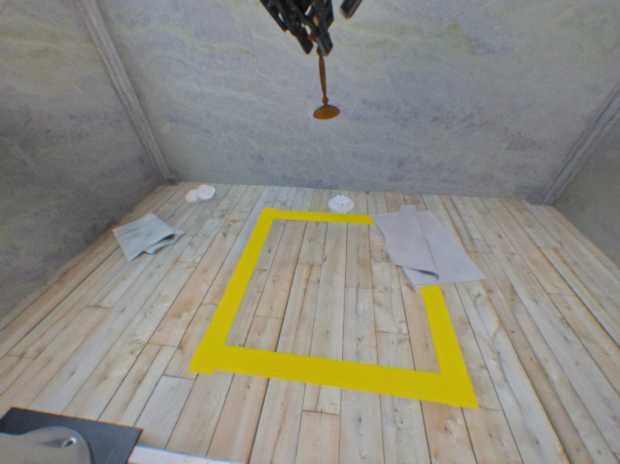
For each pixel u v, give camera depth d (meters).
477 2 0.483
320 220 0.674
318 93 0.623
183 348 0.413
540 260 0.552
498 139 0.639
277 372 0.382
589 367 0.382
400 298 0.482
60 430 0.286
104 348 0.415
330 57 0.571
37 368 0.392
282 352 0.406
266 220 0.677
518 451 0.309
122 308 0.473
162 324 0.447
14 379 0.380
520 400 0.350
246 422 0.335
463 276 0.519
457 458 0.305
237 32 0.562
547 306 0.464
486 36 0.514
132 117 0.697
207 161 0.790
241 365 0.391
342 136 0.685
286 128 0.690
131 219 0.690
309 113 0.656
